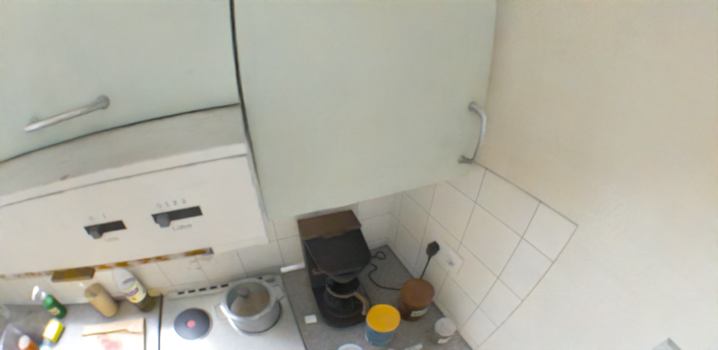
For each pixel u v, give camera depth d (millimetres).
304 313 810
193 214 218
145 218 201
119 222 191
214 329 730
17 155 207
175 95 287
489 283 573
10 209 130
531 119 414
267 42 299
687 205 161
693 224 150
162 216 201
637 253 239
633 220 250
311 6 293
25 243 149
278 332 745
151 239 213
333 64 345
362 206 960
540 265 427
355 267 639
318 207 461
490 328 572
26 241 149
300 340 722
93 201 173
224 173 212
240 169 216
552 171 392
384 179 484
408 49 371
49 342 460
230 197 225
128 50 235
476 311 626
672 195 186
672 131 177
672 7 114
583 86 300
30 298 564
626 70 223
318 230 747
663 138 193
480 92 467
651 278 208
